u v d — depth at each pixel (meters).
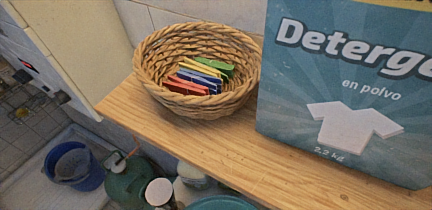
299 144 0.302
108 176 1.363
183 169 0.731
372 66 0.181
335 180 0.280
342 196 0.267
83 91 0.574
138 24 0.572
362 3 0.154
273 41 0.208
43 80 0.634
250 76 0.365
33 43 0.450
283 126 0.290
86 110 0.624
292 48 0.204
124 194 1.311
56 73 0.518
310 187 0.276
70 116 2.009
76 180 1.517
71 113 1.885
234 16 0.415
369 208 0.258
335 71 0.200
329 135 0.262
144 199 1.248
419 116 0.194
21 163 1.841
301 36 0.192
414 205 0.258
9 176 1.790
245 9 0.393
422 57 0.161
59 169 1.564
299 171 0.289
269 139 0.321
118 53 0.627
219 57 0.416
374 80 0.189
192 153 0.314
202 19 0.456
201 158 0.309
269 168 0.294
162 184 0.634
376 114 0.212
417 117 0.195
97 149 1.952
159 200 0.606
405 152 0.229
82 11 0.504
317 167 0.291
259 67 0.312
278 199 0.269
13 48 0.553
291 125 0.281
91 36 0.542
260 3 0.371
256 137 0.324
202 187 0.813
